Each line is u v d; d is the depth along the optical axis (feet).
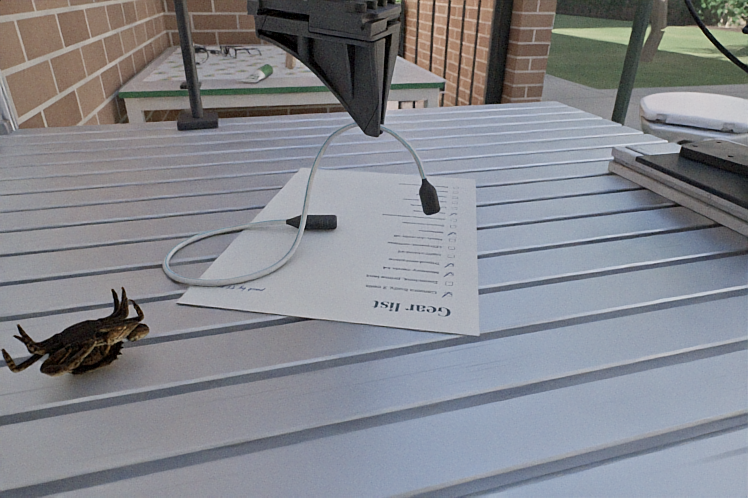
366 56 1.234
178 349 1.013
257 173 1.959
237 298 1.172
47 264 1.311
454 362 0.987
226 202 1.692
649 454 0.797
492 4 11.263
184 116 2.600
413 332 1.071
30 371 0.952
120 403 0.914
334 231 1.495
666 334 1.073
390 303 1.161
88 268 1.295
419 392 0.913
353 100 1.312
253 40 9.179
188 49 2.415
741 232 1.504
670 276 1.289
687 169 1.677
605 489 0.741
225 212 1.618
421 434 0.828
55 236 1.455
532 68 10.638
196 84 2.499
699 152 1.747
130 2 6.350
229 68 6.391
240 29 9.050
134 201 1.719
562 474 0.809
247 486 0.740
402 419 0.895
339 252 1.379
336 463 0.777
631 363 0.999
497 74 10.984
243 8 8.909
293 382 0.933
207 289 1.204
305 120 2.729
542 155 2.196
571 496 0.730
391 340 1.046
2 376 0.939
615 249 1.418
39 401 0.885
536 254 1.387
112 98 5.143
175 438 0.816
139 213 1.605
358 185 1.837
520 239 1.468
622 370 1.002
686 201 1.680
